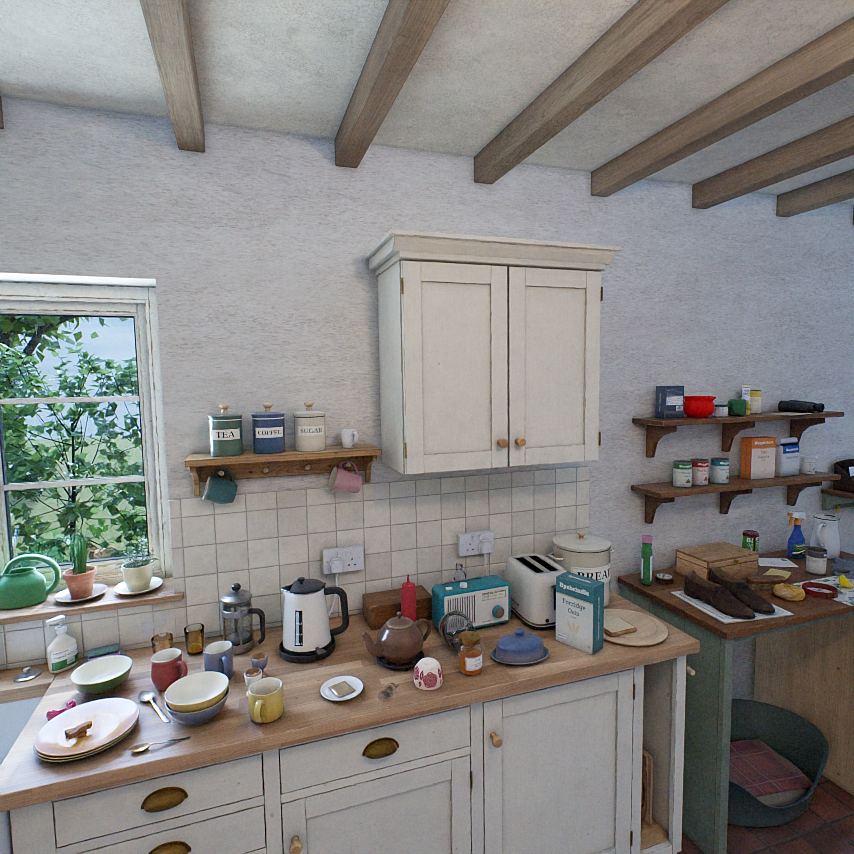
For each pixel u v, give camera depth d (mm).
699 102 1668
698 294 2457
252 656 1621
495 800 1634
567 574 1810
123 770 1250
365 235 1947
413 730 1526
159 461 1934
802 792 2253
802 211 2495
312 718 1419
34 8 1207
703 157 2093
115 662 1638
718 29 1316
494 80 1524
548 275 1851
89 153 1655
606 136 1894
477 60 1427
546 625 1879
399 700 1491
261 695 1388
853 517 2918
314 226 1887
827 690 2387
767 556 2640
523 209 2141
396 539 2070
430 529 2113
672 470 2491
